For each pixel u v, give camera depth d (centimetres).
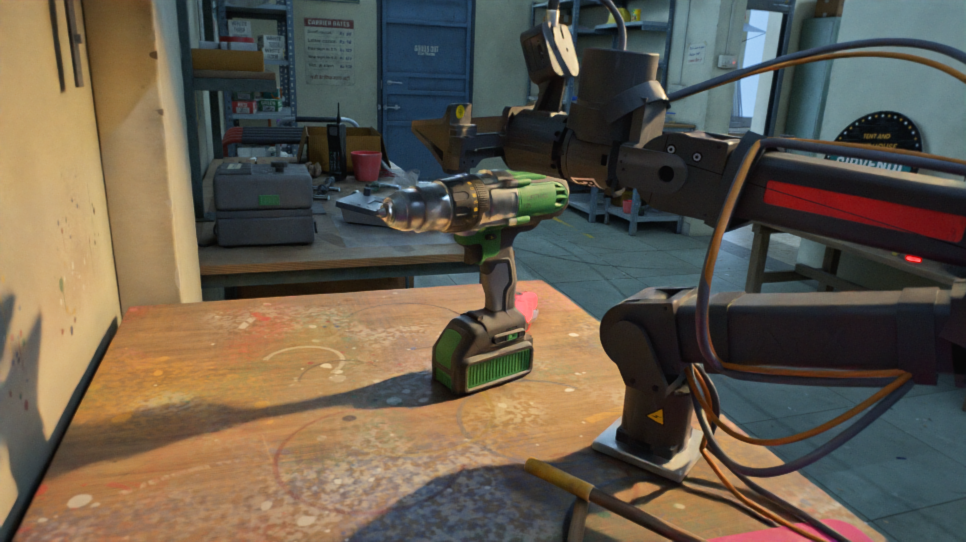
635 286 390.4
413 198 59.9
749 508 52.2
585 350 81.0
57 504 49.1
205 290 222.0
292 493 51.7
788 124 814.5
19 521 51.2
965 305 40.1
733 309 50.7
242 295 207.9
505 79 689.7
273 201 139.0
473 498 52.0
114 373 69.9
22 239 55.7
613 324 55.3
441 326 86.6
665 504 52.3
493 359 69.5
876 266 362.2
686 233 522.5
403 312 91.0
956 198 40.6
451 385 68.5
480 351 68.6
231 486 52.2
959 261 41.3
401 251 143.6
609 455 58.8
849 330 45.9
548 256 446.6
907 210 42.4
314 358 75.6
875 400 43.7
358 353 77.4
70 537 45.8
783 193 46.6
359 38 631.9
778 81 786.6
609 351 57.2
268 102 451.2
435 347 70.0
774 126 803.9
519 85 696.5
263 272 133.9
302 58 620.9
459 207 61.8
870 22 356.7
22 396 53.6
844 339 46.2
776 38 783.8
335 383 69.9
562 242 485.4
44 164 62.6
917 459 219.9
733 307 50.8
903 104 341.3
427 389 69.4
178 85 105.1
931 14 324.1
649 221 566.8
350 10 622.0
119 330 80.9
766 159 46.9
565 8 685.2
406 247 147.0
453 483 53.8
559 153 57.5
